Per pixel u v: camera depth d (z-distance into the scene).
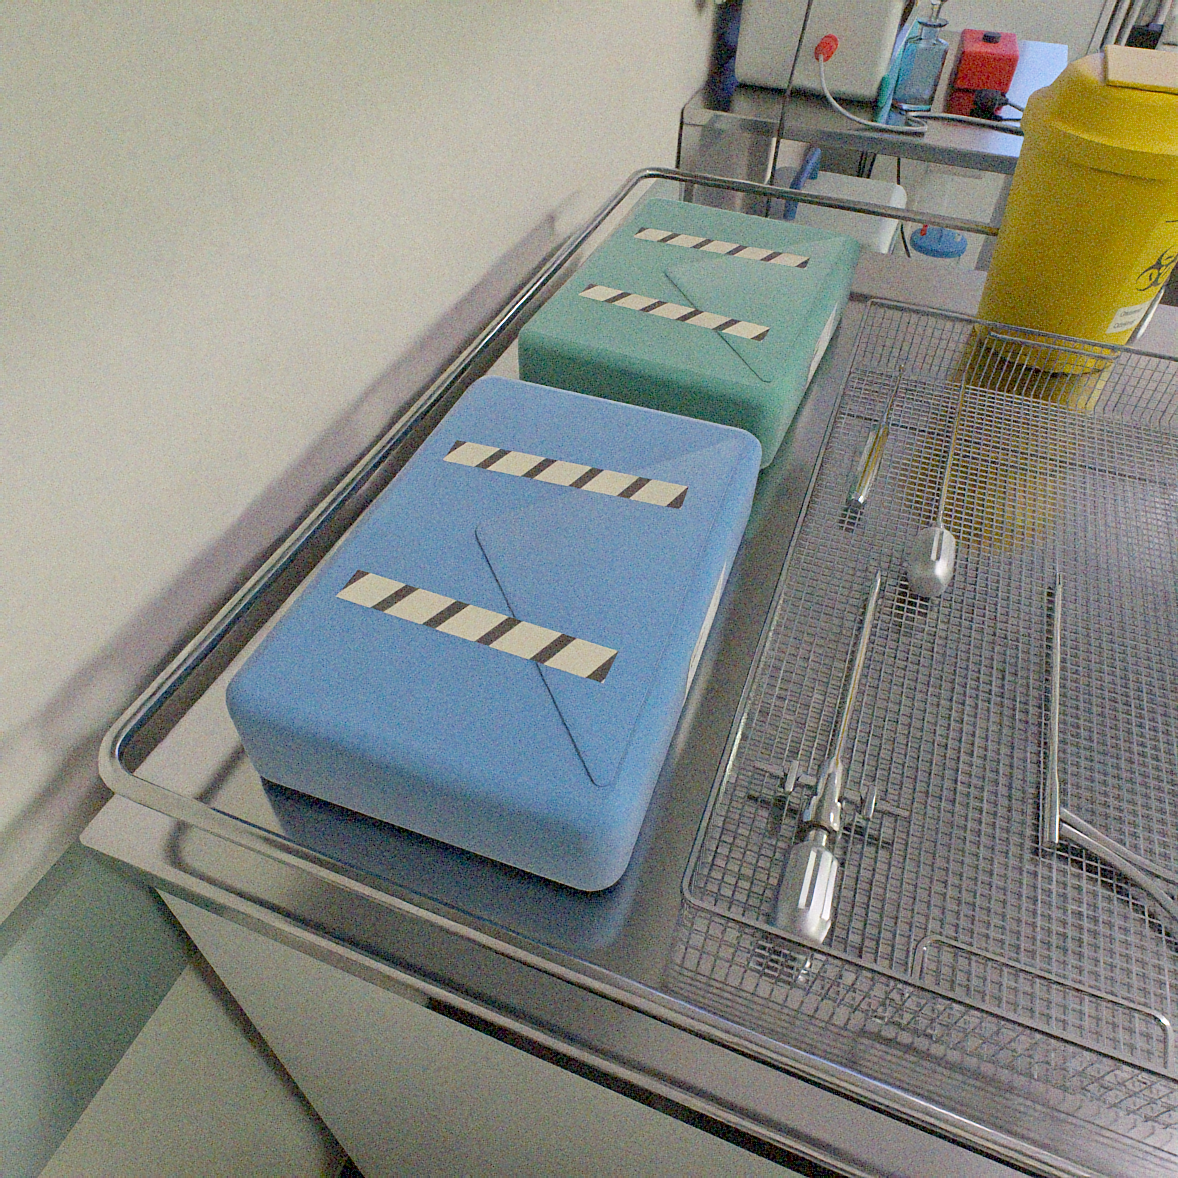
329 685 0.369
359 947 0.354
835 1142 0.310
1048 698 0.448
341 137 0.501
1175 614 0.490
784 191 0.775
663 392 0.550
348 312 0.555
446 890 0.371
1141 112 0.533
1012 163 0.993
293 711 0.360
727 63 1.205
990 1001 0.344
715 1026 0.294
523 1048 0.344
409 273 0.609
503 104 0.667
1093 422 0.617
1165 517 0.548
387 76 0.525
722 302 0.600
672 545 0.432
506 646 0.384
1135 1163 0.308
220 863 0.377
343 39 0.480
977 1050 0.317
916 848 0.389
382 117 0.532
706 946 0.357
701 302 0.600
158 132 0.385
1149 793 0.411
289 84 0.451
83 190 0.359
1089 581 0.507
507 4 0.631
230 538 0.509
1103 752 0.426
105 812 0.393
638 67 0.912
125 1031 0.509
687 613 0.403
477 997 0.342
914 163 1.905
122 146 0.371
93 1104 0.538
